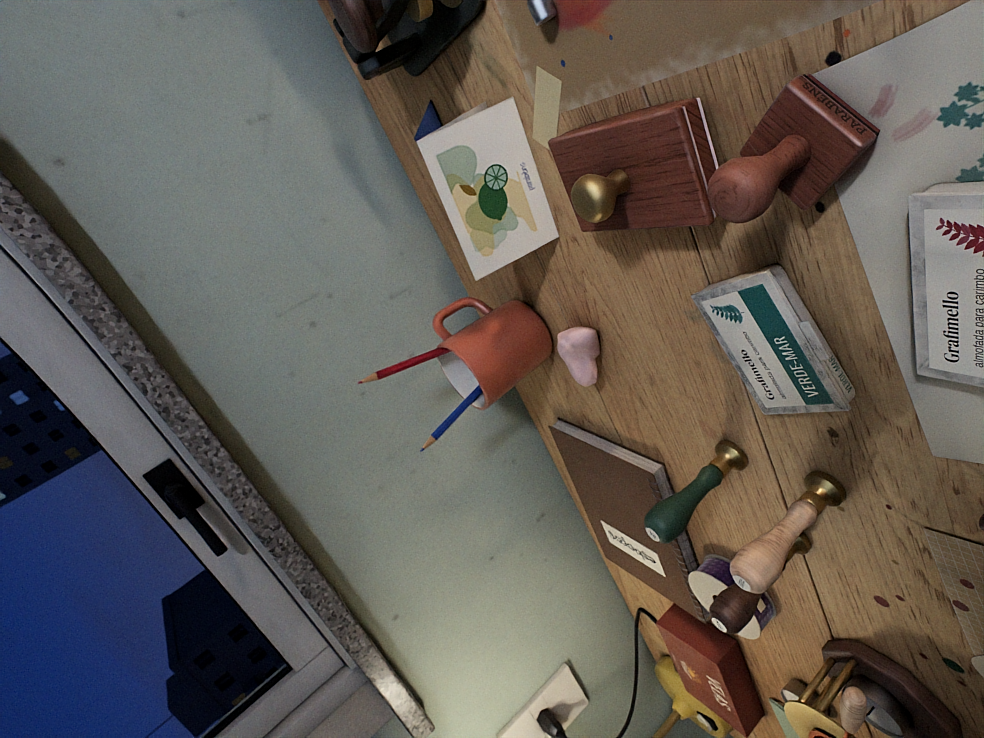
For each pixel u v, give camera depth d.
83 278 0.480
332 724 0.728
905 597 0.412
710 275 0.378
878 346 0.318
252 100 0.552
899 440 0.342
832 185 0.277
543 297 0.546
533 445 0.758
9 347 0.568
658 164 0.323
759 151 0.286
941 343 0.275
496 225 0.450
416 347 0.661
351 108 0.598
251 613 0.694
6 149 0.475
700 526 0.566
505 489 0.743
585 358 0.509
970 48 0.226
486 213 0.444
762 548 0.371
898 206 0.270
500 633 0.764
